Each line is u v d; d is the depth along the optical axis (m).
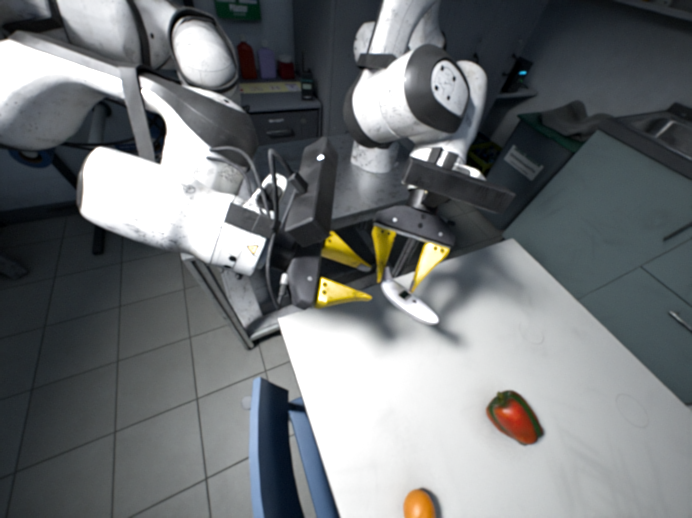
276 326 1.178
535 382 0.559
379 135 0.381
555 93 1.752
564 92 1.707
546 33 1.706
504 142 2.157
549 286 0.729
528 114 1.606
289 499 0.438
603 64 1.508
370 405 0.493
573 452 0.488
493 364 0.572
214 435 1.025
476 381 0.545
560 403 0.539
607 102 1.537
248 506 0.917
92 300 1.282
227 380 1.146
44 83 0.266
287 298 1.173
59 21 0.375
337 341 0.559
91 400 1.043
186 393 1.098
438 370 0.549
